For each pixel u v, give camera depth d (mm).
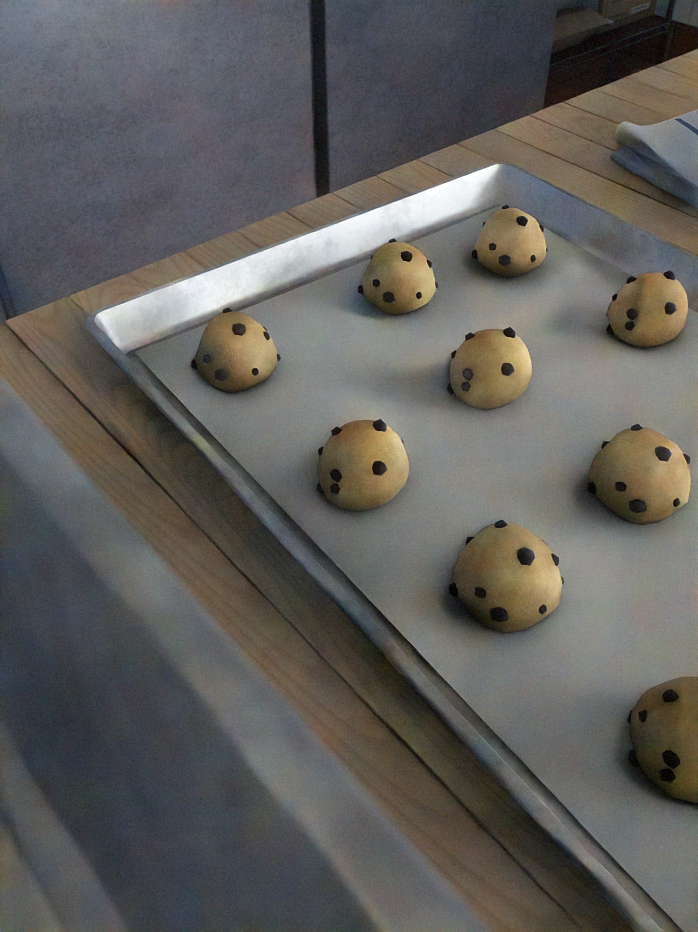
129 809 79
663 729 312
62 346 532
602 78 3171
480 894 303
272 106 1839
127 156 1691
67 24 1491
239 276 554
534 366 506
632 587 392
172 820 72
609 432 465
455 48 2075
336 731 348
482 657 366
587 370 503
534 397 486
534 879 308
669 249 555
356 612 356
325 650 375
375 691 360
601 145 721
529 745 337
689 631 375
